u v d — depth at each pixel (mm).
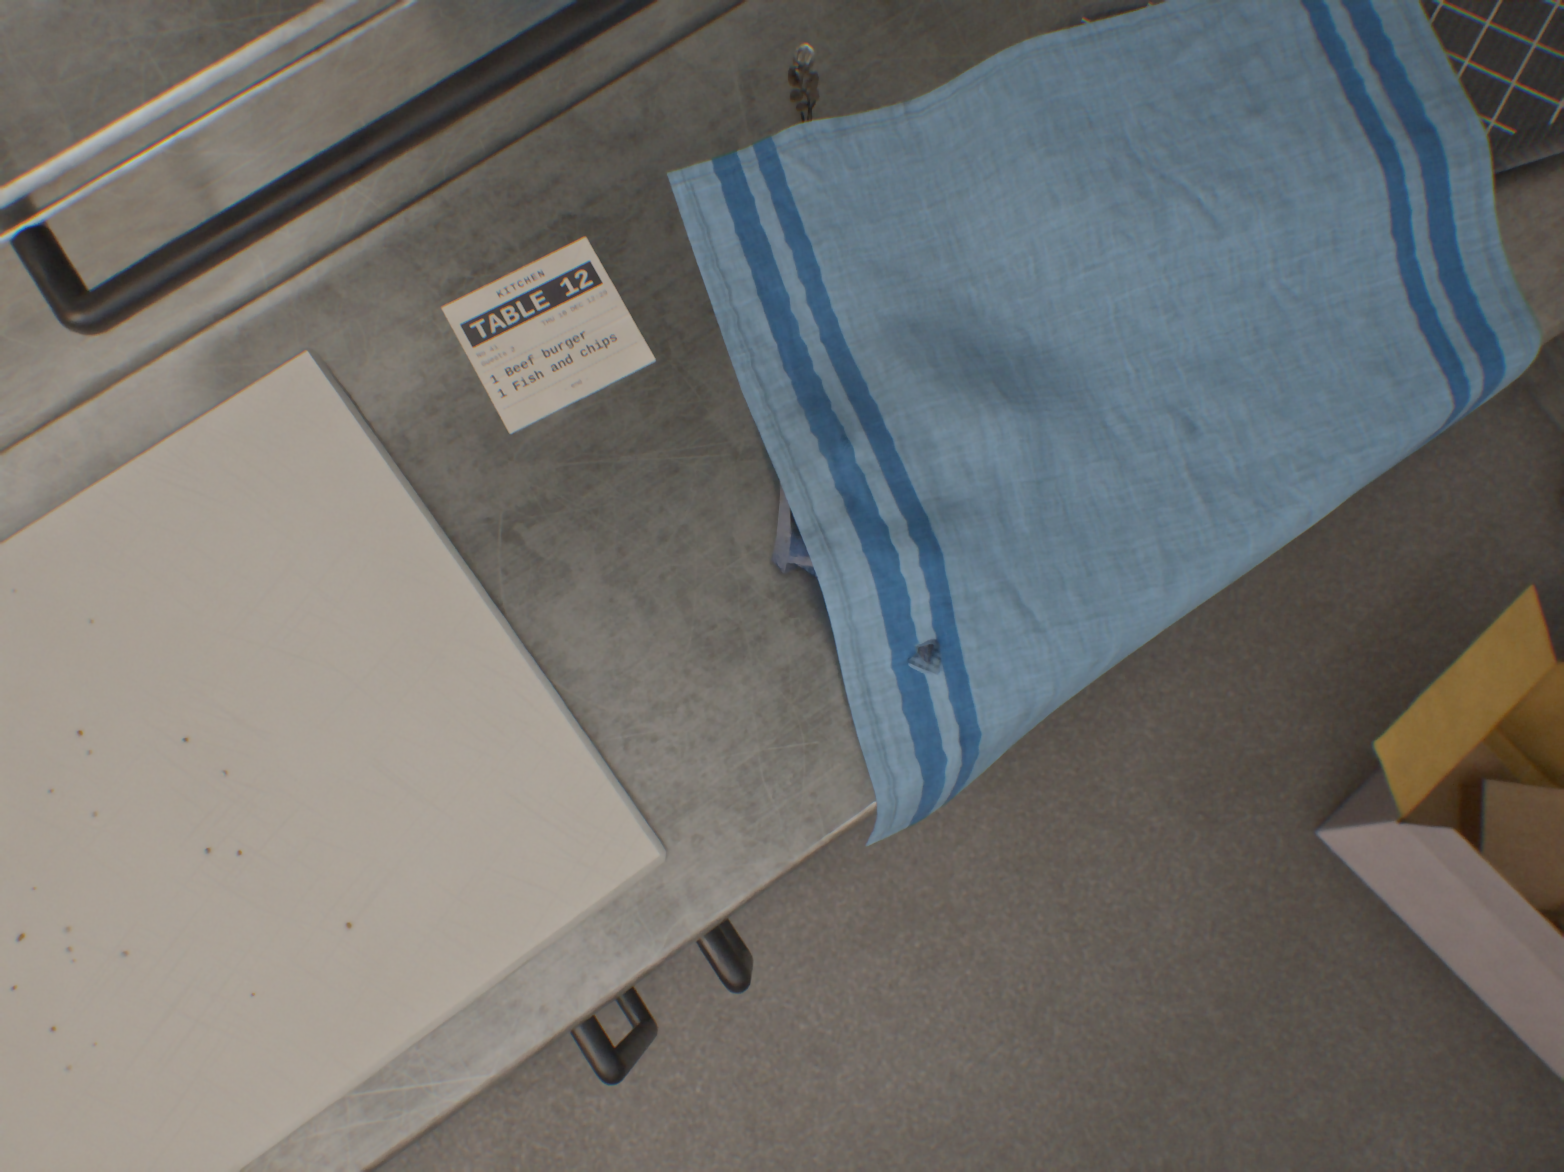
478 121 606
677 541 586
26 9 484
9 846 545
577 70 618
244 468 580
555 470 594
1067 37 608
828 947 1419
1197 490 587
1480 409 1548
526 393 601
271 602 567
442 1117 535
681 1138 1378
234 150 515
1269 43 607
